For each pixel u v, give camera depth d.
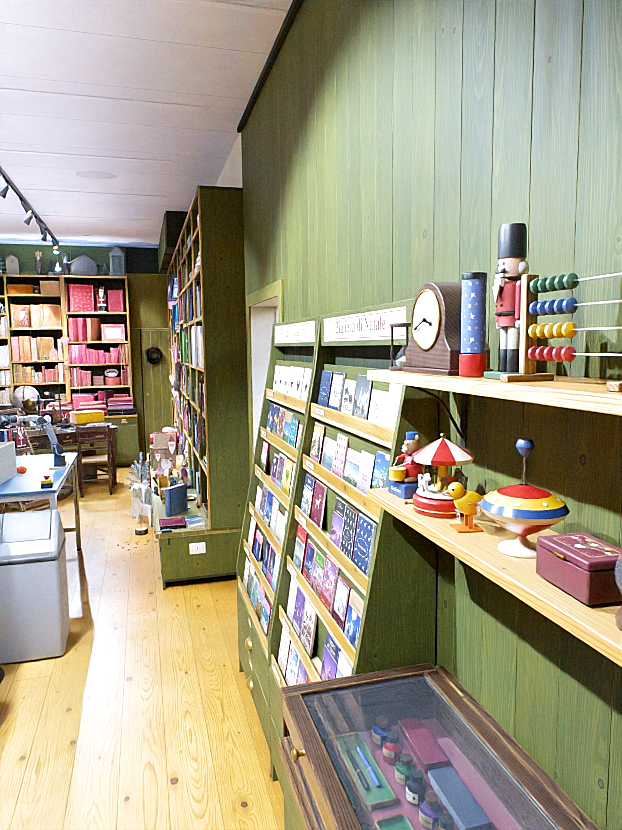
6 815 2.321
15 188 5.628
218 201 4.248
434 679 1.530
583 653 1.086
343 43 2.162
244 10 2.735
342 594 1.850
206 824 2.265
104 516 6.426
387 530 1.567
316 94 2.500
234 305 4.355
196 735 2.784
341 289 2.297
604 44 0.978
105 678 3.275
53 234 8.077
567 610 0.806
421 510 1.263
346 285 2.240
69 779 2.511
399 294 1.788
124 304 9.235
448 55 1.455
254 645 2.776
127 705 3.025
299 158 2.796
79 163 4.992
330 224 2.392
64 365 8.809
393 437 1.563
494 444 1.335
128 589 4.476
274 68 3.199
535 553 1.005
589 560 0.809
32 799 2.402
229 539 4.545
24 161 4.919
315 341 2.370
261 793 2.418
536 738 1.232
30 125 4.129
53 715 2.950
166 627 3.861
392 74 1.770
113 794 2.423
